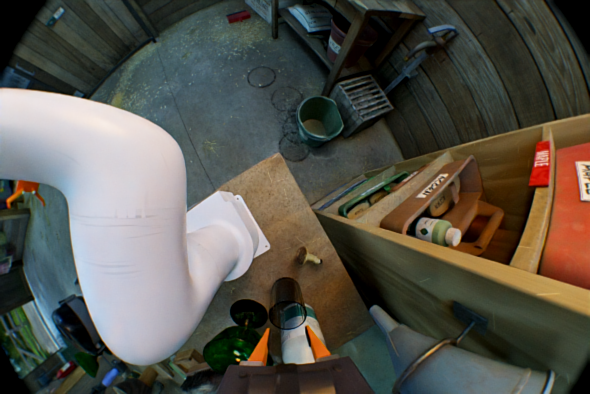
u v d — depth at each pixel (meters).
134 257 0.053
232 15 1.001
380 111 0.932
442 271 0.128
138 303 0.052
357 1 0.342
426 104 0.806
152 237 0.062
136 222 0.054
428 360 0.077
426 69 0.639
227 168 1.136
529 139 0.145
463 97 0.545
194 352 0.306
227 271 0.182
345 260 0.681
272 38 1.093
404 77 0.817
